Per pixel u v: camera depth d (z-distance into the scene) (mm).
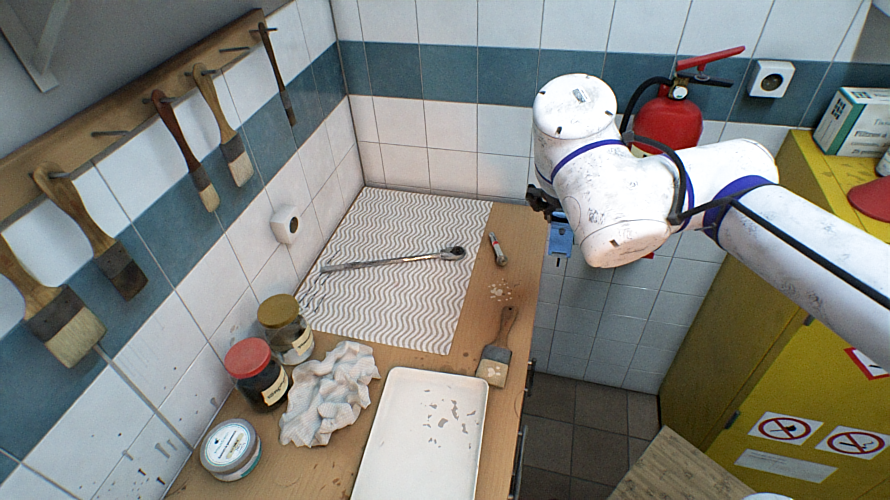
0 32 515
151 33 698
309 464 879
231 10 851
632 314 1626
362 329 1101
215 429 887
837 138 974
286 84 1046
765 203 483
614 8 1020
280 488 851
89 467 695
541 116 577
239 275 976
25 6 535
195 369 886
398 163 1454
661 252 1419
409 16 1145
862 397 1017
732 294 1279
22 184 539
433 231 1344
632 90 1124
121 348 722
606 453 1742
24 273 520
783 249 451
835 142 980
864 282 390
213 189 784
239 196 941
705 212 537
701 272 1430
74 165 594
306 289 1205
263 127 985
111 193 669
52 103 577
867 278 390
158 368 798
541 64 1139
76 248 630
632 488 970
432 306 1141
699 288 1473
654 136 1018
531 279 1190
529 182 1375
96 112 612
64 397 642
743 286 1217
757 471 1314
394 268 1243
